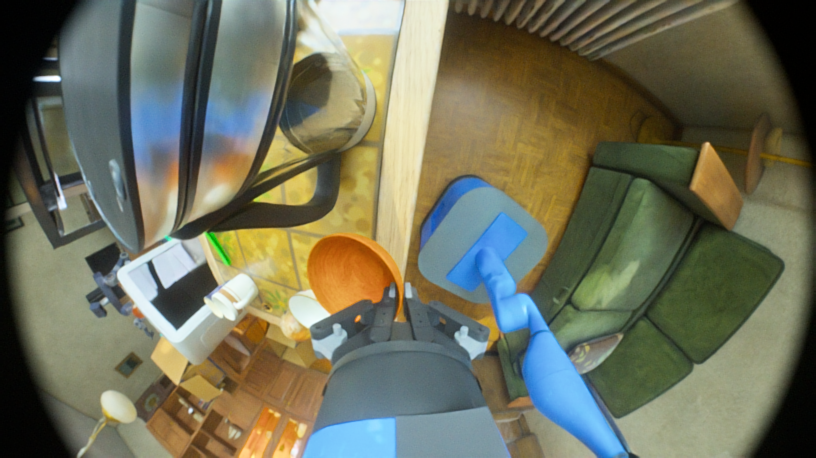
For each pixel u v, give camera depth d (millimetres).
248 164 58
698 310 290
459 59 612
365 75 167
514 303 400
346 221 276
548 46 511
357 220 274
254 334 1944
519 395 810
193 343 445
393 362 58
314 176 249
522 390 827
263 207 111
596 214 628
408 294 168
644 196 384
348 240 200
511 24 495
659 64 251
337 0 133
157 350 543
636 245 448
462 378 57
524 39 520
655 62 258
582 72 530
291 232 296
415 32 155
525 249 660
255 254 333
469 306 1215
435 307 144
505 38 534
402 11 142
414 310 130
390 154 227
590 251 629
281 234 301
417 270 1112
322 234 291
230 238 324
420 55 168
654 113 495
